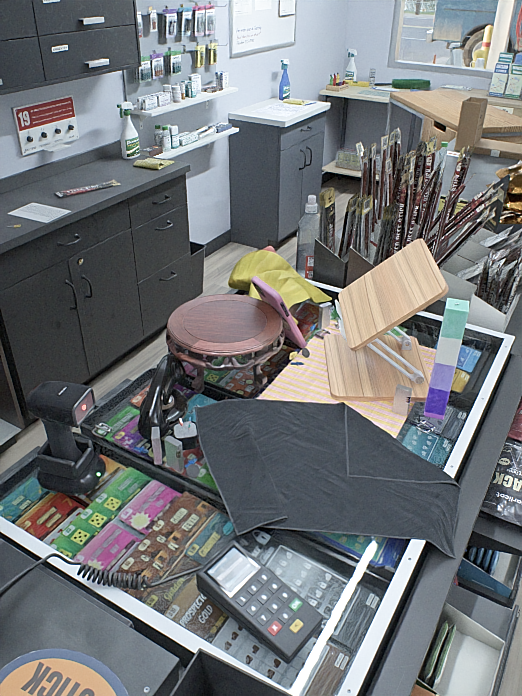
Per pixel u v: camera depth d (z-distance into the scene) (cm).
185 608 88.1
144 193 276.9
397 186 166.5
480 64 506.2
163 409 118.9
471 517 105.7
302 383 129.5
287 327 136.8
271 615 80.9
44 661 62.8
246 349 119.0
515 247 180.4
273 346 124.3
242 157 397.8
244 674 64.1
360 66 507.7
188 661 81.8
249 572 85.5
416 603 91.5
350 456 110.6
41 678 61.4
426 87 480.5
